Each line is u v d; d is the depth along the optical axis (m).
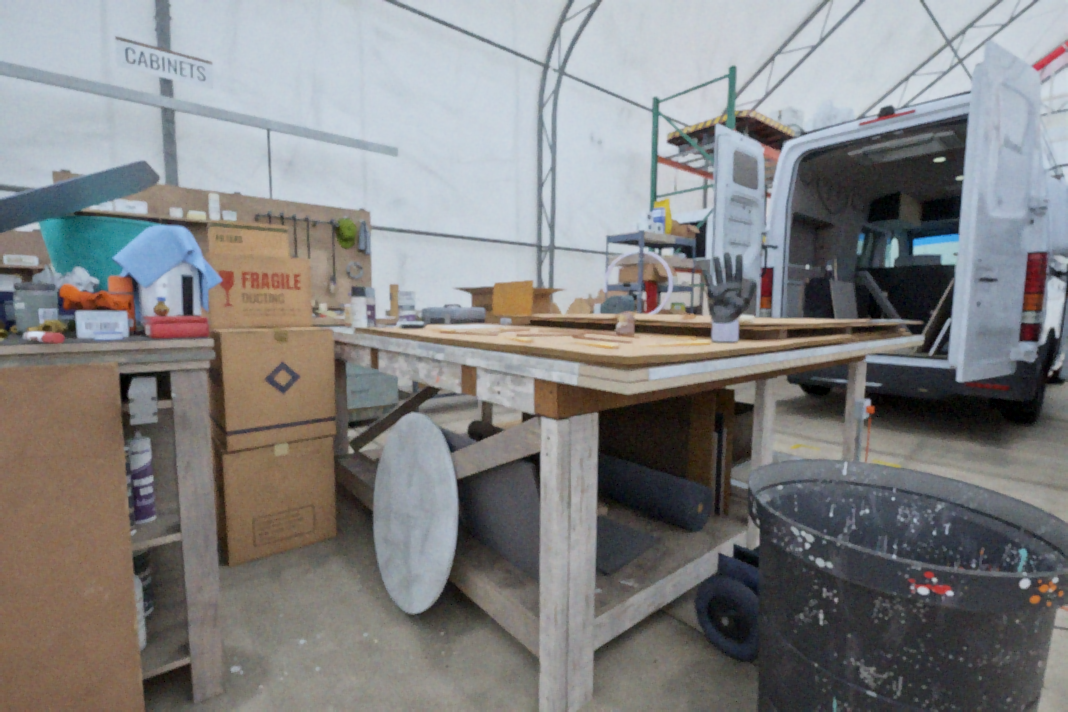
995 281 2.941
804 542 0.837
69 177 3.149
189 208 3.568
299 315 2.200
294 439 1.942
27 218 1.389
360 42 4.607
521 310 2.303
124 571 1.026
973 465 3.092
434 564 1.436
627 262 5.139
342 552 1.954
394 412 2.741
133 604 1.032
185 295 1.215
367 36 4.639
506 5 5.252
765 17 6.725
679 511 1.692
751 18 6.656
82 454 0.993
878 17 7.496
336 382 2.545
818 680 0.859
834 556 0.795
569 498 1.121
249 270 2.057
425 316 2.641
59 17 3.323
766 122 6.193
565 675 1.155
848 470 1.198
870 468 1.180
